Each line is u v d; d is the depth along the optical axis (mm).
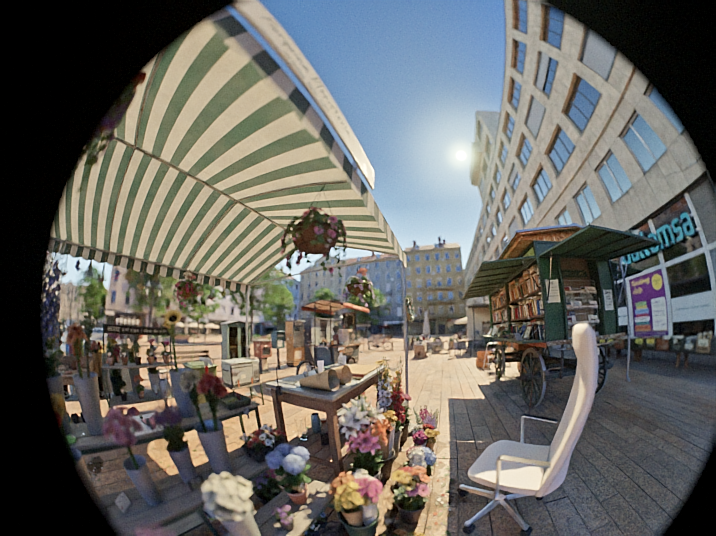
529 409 2187
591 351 489
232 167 883
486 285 3575
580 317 1955
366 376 1757
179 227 1254
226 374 2307
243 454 767
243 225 1899
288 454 747
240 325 4404
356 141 875
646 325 2428
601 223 3886
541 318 2555
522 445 954
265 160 857
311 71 350
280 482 689
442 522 777
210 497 254
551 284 1970
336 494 674
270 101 402
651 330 2195
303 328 7138
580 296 1945
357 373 1812
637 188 1588
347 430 1031
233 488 328
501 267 2499
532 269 2283
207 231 1622
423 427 1705
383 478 1295
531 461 576
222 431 614
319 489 856
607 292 1662
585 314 1846
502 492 649
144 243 986
